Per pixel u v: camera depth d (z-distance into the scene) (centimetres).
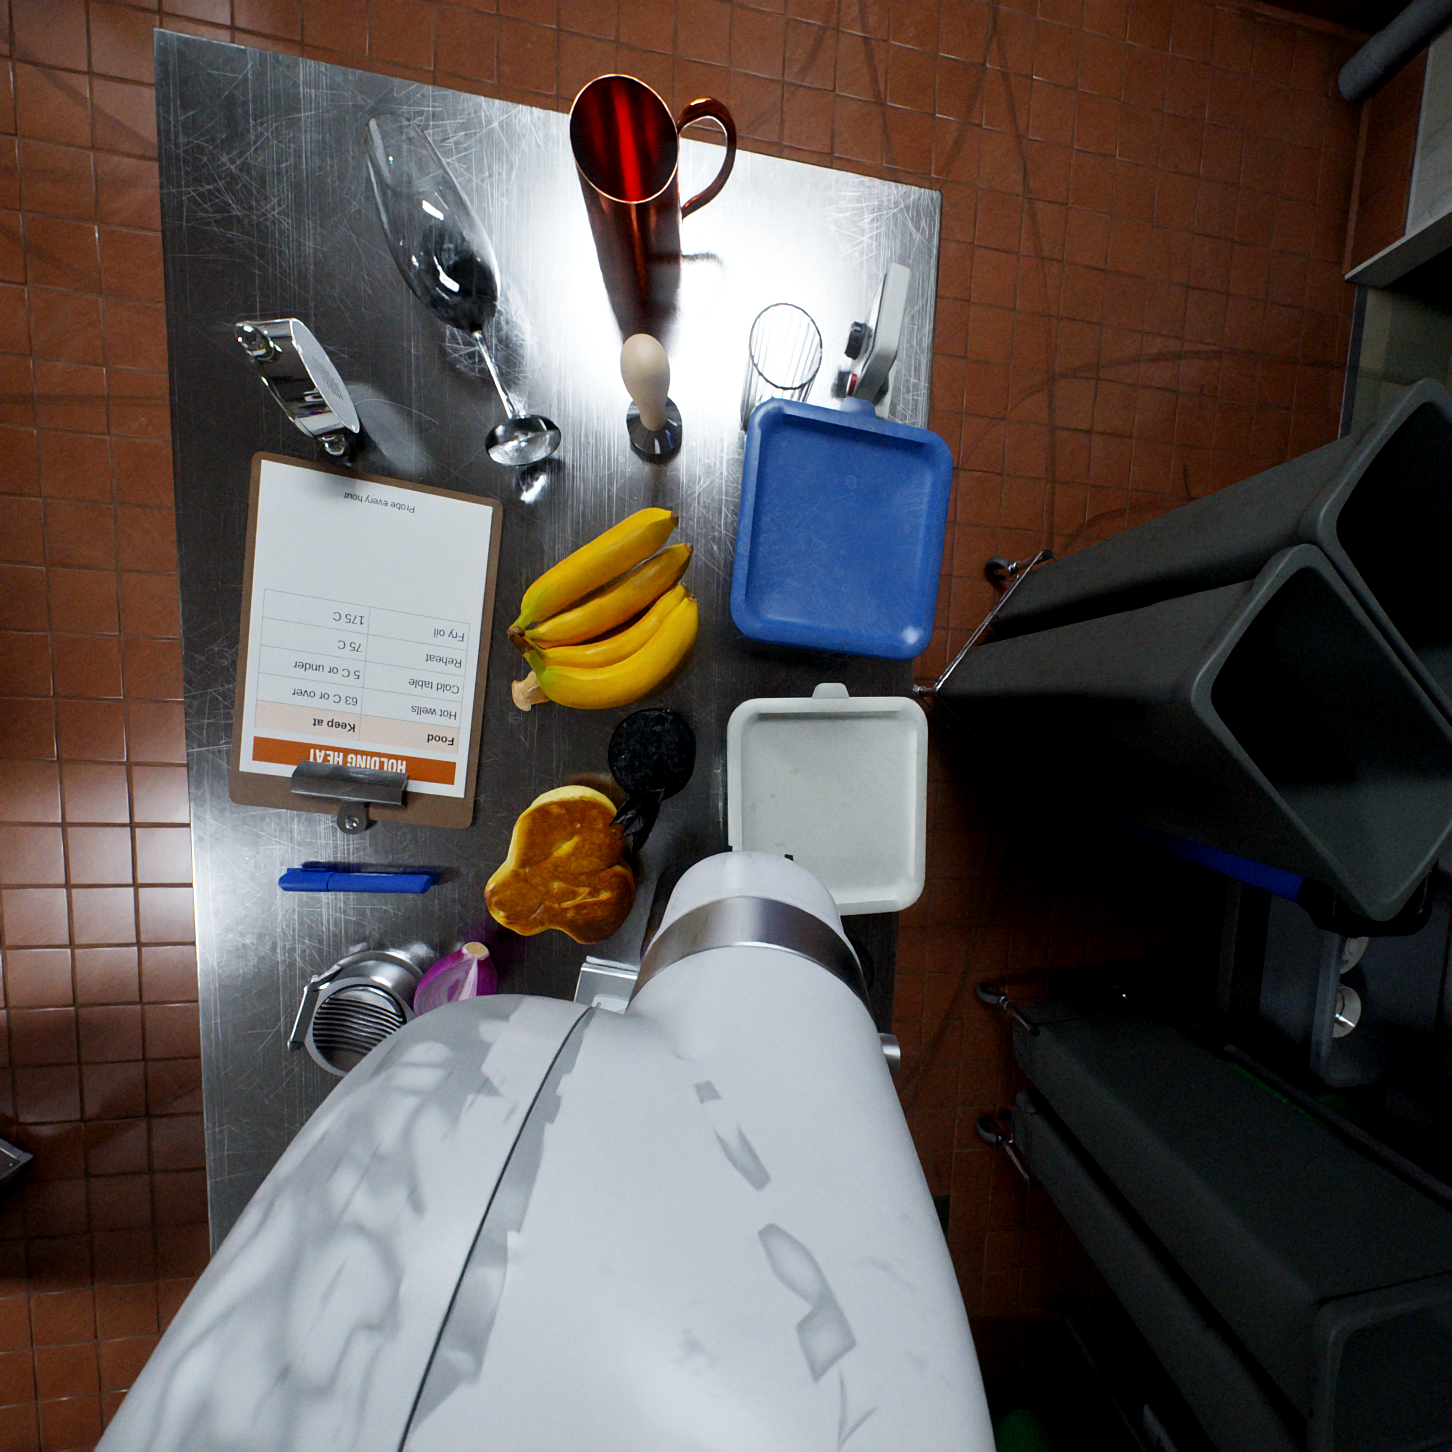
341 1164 6.1
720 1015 9.3
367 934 44.8
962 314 138.4
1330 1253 78.6
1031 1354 170.4
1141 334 146.7
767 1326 5.3
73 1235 125.1
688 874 17.9
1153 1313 100.4
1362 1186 88.6
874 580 39.2
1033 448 144.6
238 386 40.1
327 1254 5.5
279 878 42.3
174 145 38.3
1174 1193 94.7
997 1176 162.8
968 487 142.7
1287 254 151.3
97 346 111.3
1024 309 140.9
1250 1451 82.2
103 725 117.2
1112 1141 109.4
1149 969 164.8
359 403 41.4
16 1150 119.5
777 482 37.5
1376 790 73.2
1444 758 65.7
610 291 43.5
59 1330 126.2
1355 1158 94.8
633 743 32.2
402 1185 5.9
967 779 149.9
